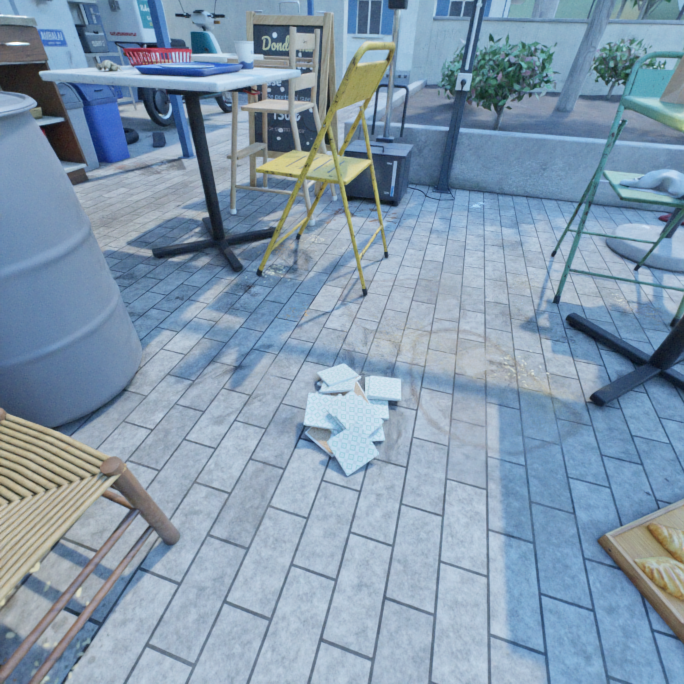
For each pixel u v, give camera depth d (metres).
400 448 0.983
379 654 0.653
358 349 1.292
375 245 1.949
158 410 1.061
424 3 5.373
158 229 2.039
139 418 1.037
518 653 0.660
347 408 0.991
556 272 1.768
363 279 1.519
